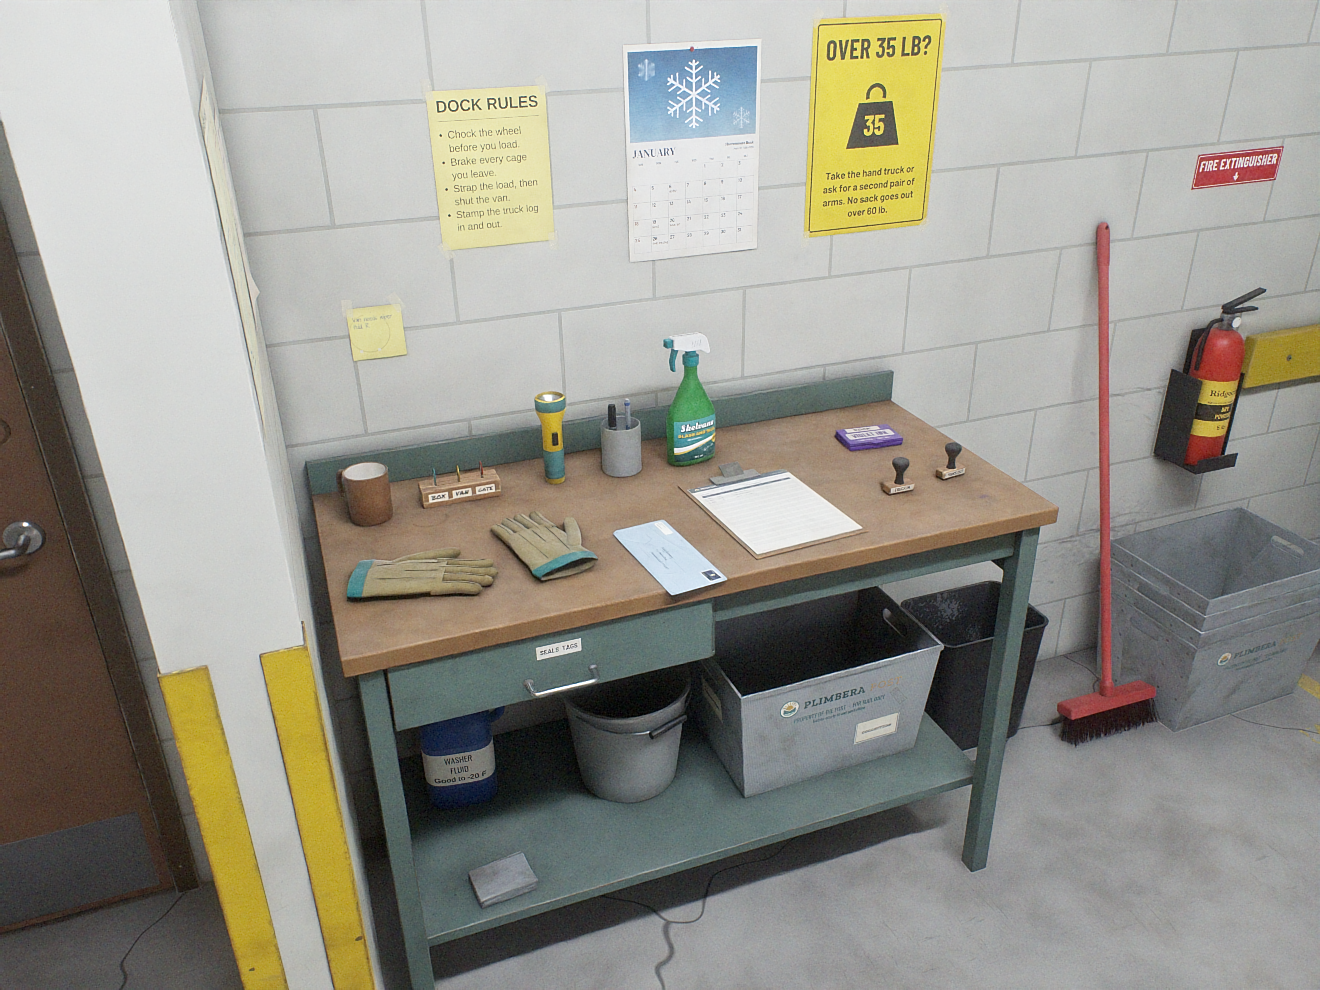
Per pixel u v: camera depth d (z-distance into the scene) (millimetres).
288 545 1204
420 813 2238
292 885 1251
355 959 1329
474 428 2167
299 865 1242
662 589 1738
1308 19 2464
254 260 1887
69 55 839
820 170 2194
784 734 2203
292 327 1958
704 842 2149
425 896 2039
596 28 1925
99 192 885
